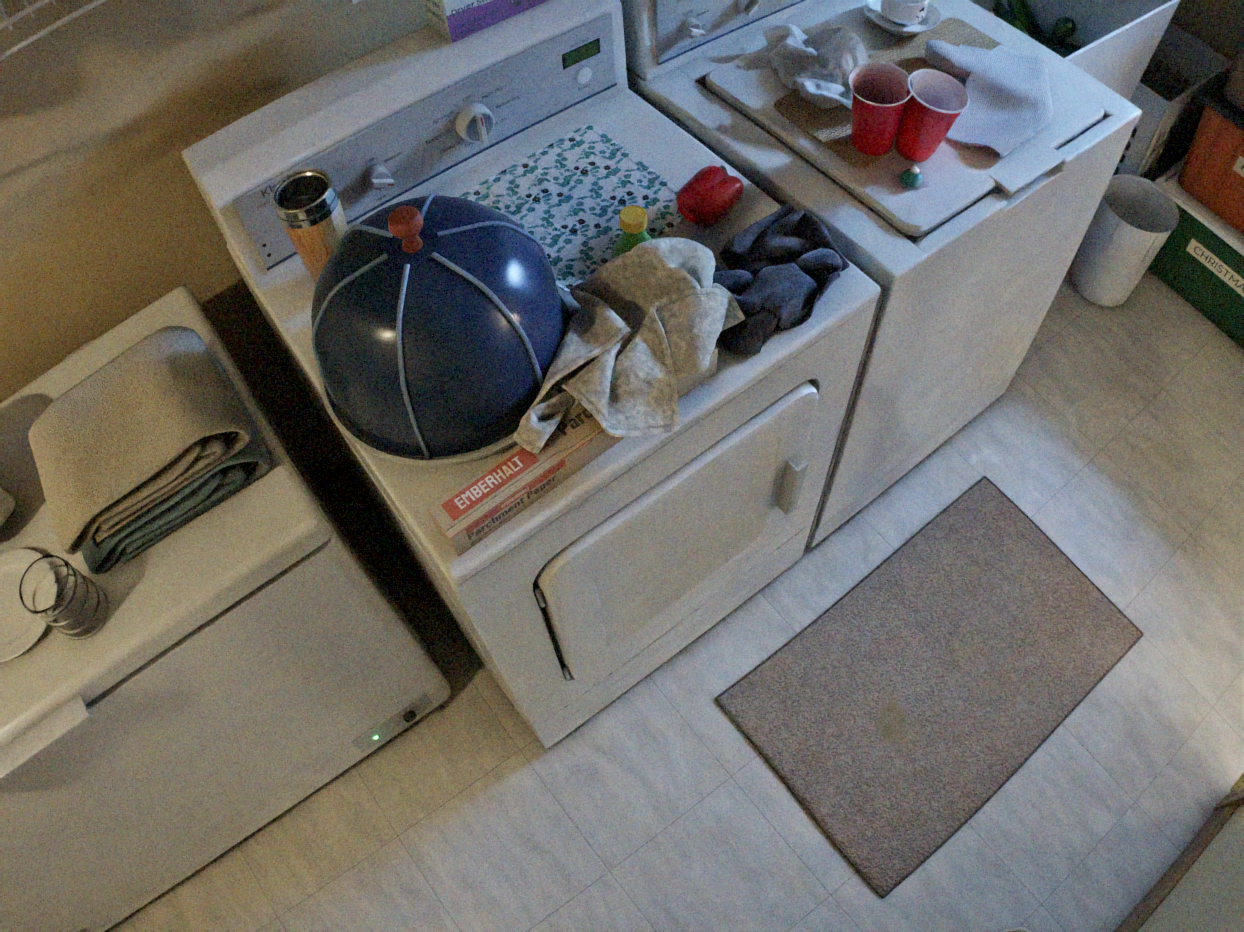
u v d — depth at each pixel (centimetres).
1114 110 137.6
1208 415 211.8
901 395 158.3
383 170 120.5
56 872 127.3
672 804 171.5
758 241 118.1
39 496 114.3
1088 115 135.1
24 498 114.3
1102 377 219.0
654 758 176.4
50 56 100.8
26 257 118.8
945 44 139.8
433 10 119.1
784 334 114.4
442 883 164.8
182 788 135.8
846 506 189.2
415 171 126.4
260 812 161.8
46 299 126.1
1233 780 164.8
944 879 160.8
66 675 100.6
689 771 174.8
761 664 184.9
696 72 143.6
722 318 107.1
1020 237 141.1
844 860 164.1
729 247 116.2
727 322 110.0
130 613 104.9
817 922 158.3
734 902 161.2
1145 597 187.9
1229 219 203.9
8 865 116.4
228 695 125.6
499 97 126.2
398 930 160.1
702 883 163.4
